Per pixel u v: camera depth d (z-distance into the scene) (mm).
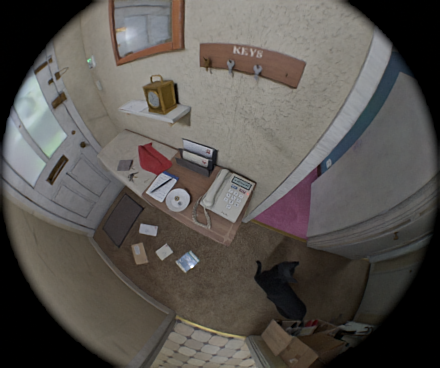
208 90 338
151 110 387
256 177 595
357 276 693
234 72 258
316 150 312
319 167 1696
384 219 285
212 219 501
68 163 538
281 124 328
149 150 670
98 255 750
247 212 1023
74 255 416
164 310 623
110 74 364
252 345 350
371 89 80
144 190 544
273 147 412
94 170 870
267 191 645
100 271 563
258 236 1190
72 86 278
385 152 352
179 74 315
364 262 792
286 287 539
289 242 1150
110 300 343
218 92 332
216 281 923
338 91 157
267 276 644
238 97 321
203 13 112
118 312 285
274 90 256
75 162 621
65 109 328
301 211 1355
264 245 1138
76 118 467
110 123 847
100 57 245
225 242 453
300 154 373
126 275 808
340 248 804
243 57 204
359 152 692
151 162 616
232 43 185
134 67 315
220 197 522
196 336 503
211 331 563
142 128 707
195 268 983
